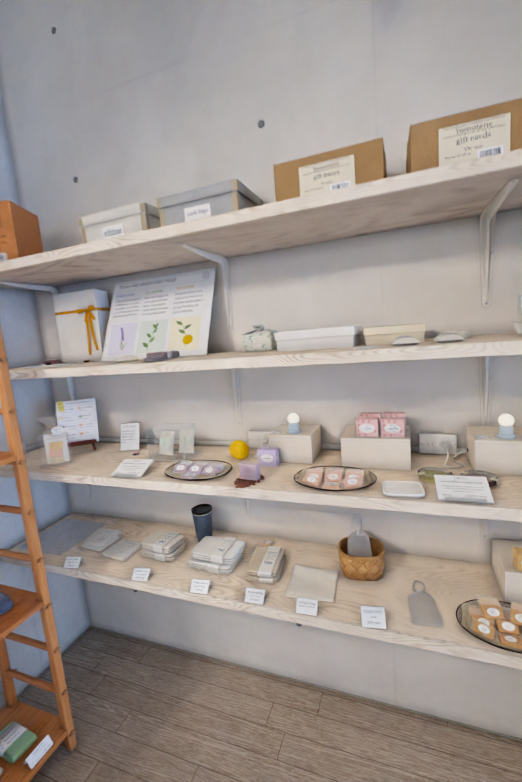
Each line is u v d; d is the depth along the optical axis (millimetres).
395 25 1190
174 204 1295
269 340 1355
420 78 1190
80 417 1774
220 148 1454
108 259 1362
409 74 1199
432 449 1337
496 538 1339
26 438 1858
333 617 1170
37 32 1654
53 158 1736
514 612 1059
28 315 1883
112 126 1602
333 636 1640
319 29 1267
